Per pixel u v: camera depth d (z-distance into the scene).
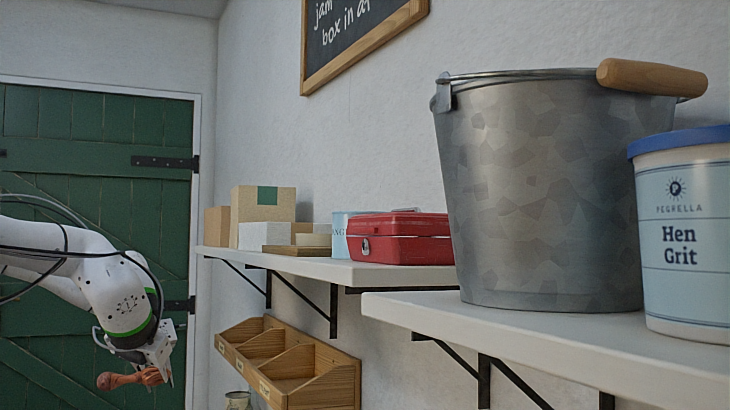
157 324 1.348
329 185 1.424
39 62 2.714
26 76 2.696
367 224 0.784
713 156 0.315
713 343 0.317
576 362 0.321
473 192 0.475
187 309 2.898
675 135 0.327
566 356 0.328
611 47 0.633
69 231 1.255
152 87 2.890
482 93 0.458
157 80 2.899
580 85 0.430
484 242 0.471
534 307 0.452
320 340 1.429
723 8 0.519
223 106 2.793
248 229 1.326
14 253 1.154
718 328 0.314
